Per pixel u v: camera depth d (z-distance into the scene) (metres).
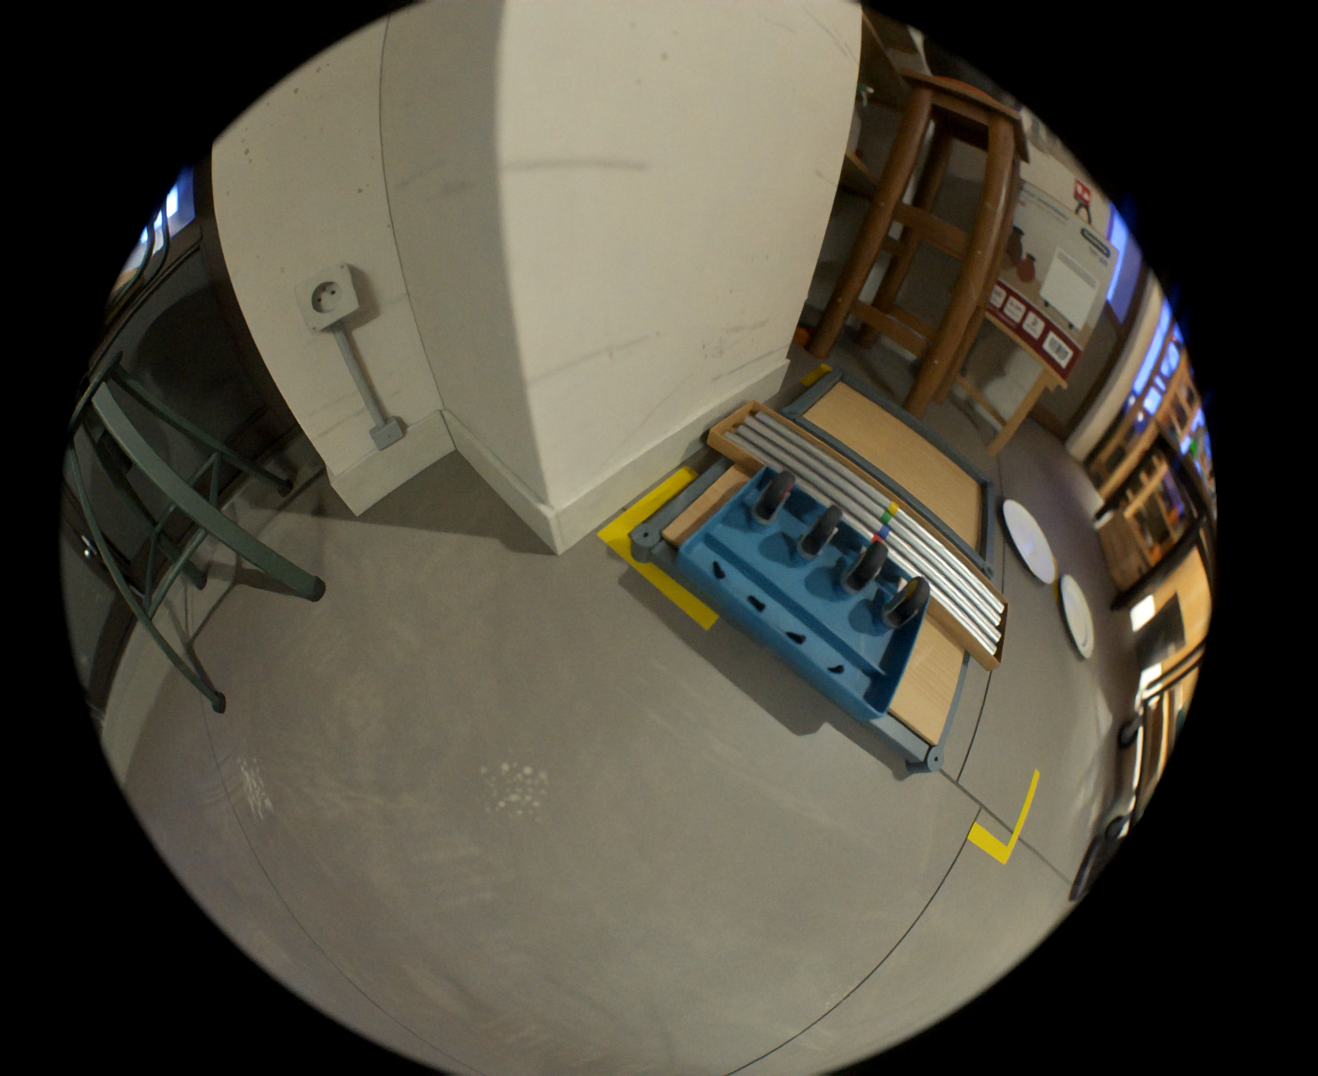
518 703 0.355
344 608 0.391
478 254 0.189
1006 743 0.292
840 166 0.295
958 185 0.395
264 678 0.301
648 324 0.317
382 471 0.475
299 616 0.370
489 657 0.382
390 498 0.506
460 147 0.116
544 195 0.153
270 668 0.313
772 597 0.390
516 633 0.402
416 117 0.100
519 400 0.288
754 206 0.278
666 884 0.245
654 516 0.513
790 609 0.382
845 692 0.299
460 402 0.430
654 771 0.323
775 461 0.487
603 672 0.384
